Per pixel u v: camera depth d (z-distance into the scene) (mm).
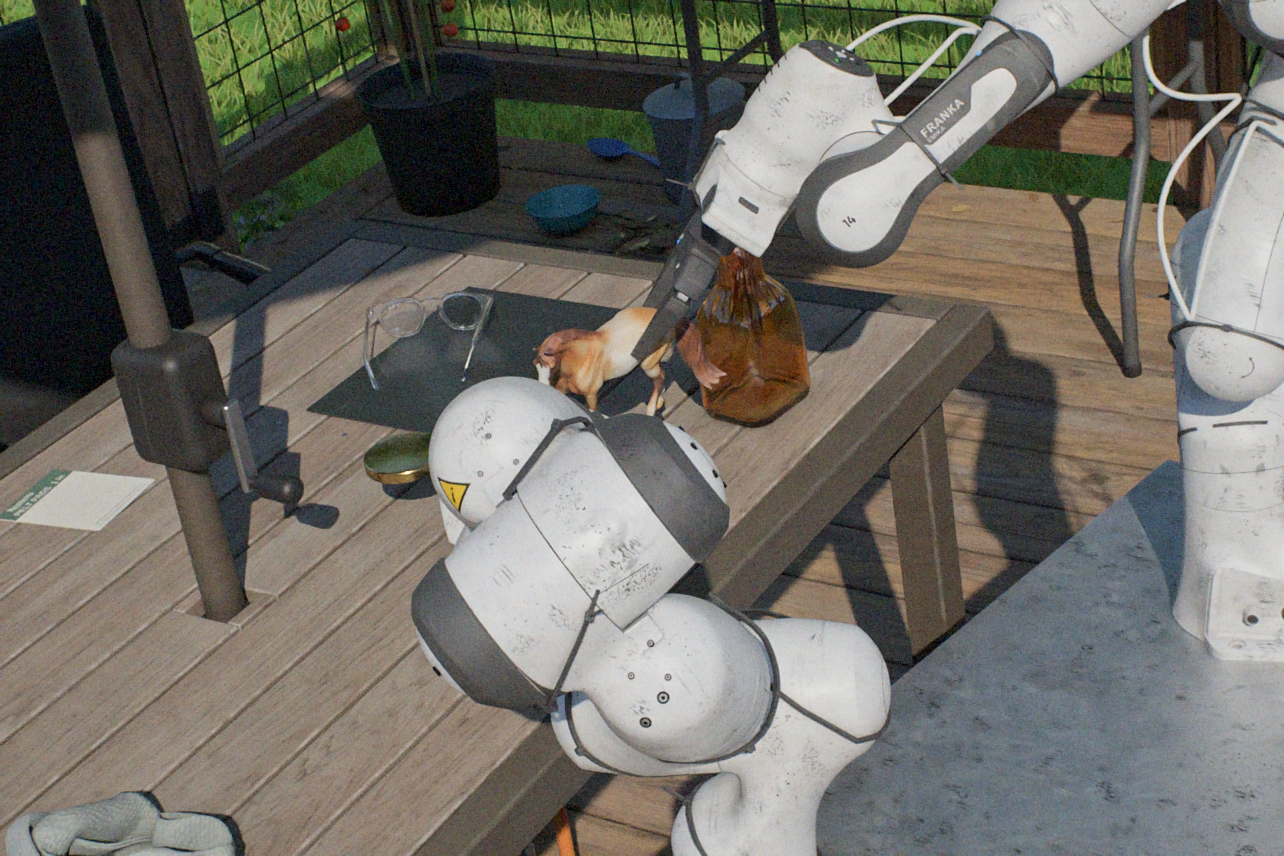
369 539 2450
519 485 1605
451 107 4883
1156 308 4215
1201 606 2421
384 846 2021
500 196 5058
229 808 2099
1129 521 2640
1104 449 3839
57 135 3406
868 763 2345
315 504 2528
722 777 1953
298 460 2615
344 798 2086
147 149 4752
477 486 1624
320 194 6163
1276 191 2202
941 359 2598
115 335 3499
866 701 1833
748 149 2254
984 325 2672
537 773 2073
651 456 1556
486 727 2143
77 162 3433
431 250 3033
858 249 2171
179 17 4775
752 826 1880
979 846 2218
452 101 4879
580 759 1876
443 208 5003
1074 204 4616
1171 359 4055
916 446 2704
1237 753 2279
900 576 3618
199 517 2325
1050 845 2205
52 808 2140
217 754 2170
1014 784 2286
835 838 2257
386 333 2850
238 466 2265
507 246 3007
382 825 2045
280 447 2647
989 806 2264
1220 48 4374
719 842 1900
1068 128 4595
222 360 2853
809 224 2180
